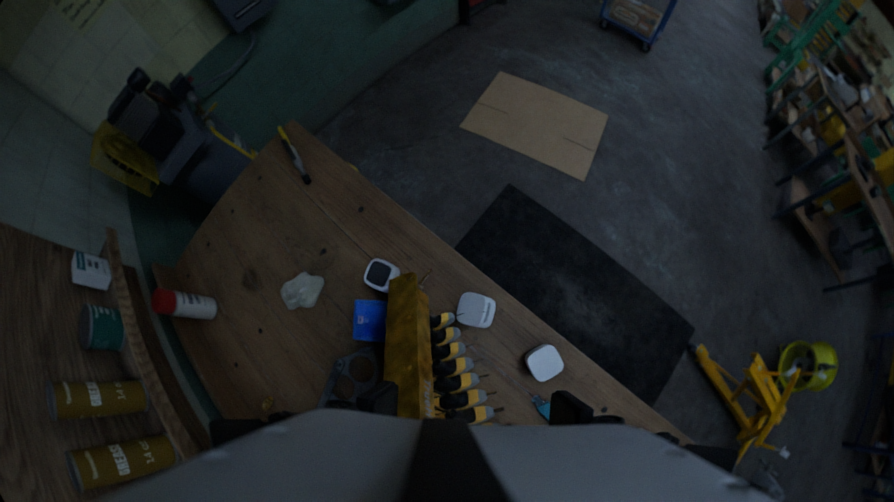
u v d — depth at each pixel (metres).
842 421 0.793
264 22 1.001
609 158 1.661
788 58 1.973
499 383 0.552
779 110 1.456
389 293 0.476
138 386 0.269
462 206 1.632
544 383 0.544
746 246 1.426
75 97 0.378
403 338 0.400
